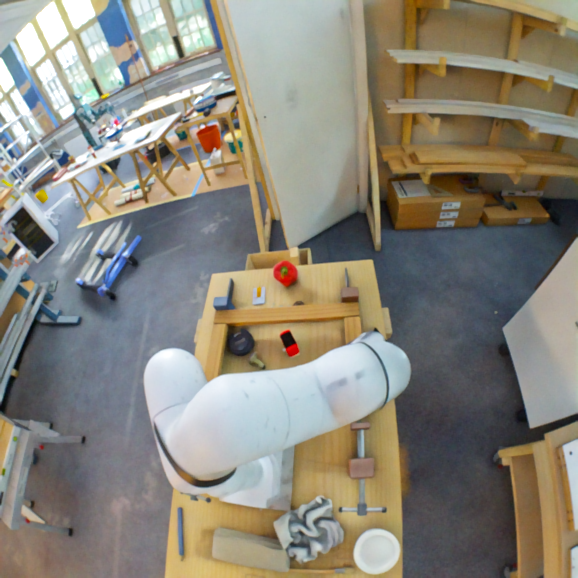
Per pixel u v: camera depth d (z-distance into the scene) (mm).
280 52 1041
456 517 823
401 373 293
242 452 175
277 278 860
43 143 5071
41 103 4188
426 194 1745
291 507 510
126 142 2567
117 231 2803
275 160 1462
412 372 1323
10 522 620
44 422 1403
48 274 2704
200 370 299
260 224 1889
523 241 1631
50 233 2960
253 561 428
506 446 939
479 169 1446
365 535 396
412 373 1320
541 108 1230
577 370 606
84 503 1099
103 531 992
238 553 440
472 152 1457
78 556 869
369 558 364
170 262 2239
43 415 1520
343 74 1265
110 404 1522
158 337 1790
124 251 2517
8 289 1393
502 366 1187
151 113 4883
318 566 410
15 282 1449
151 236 2551
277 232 2180
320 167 1654
